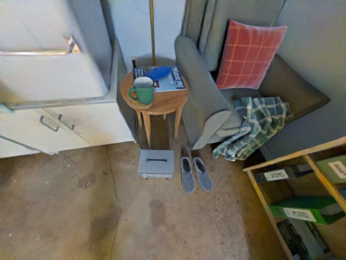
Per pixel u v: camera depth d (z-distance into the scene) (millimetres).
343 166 484
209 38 726
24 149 744
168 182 906
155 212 803
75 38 350
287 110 734
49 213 739
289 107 746
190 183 870
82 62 409
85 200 792
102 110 591
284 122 785
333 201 618
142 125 1130
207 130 645
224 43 747
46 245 669
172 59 1062
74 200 785
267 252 765
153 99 564
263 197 851
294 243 728
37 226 703
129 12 742
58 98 521
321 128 718
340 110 638
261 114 750
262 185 893
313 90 655
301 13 739
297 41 775
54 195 786
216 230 792
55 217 732
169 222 784
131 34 841
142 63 1037
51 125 607
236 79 753
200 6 684
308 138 785
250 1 617
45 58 376
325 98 621
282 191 888
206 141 807
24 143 689
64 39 343
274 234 818
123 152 981
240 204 887
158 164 736
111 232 727
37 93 479
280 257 760
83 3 387
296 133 846
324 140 712
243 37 634
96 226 733
